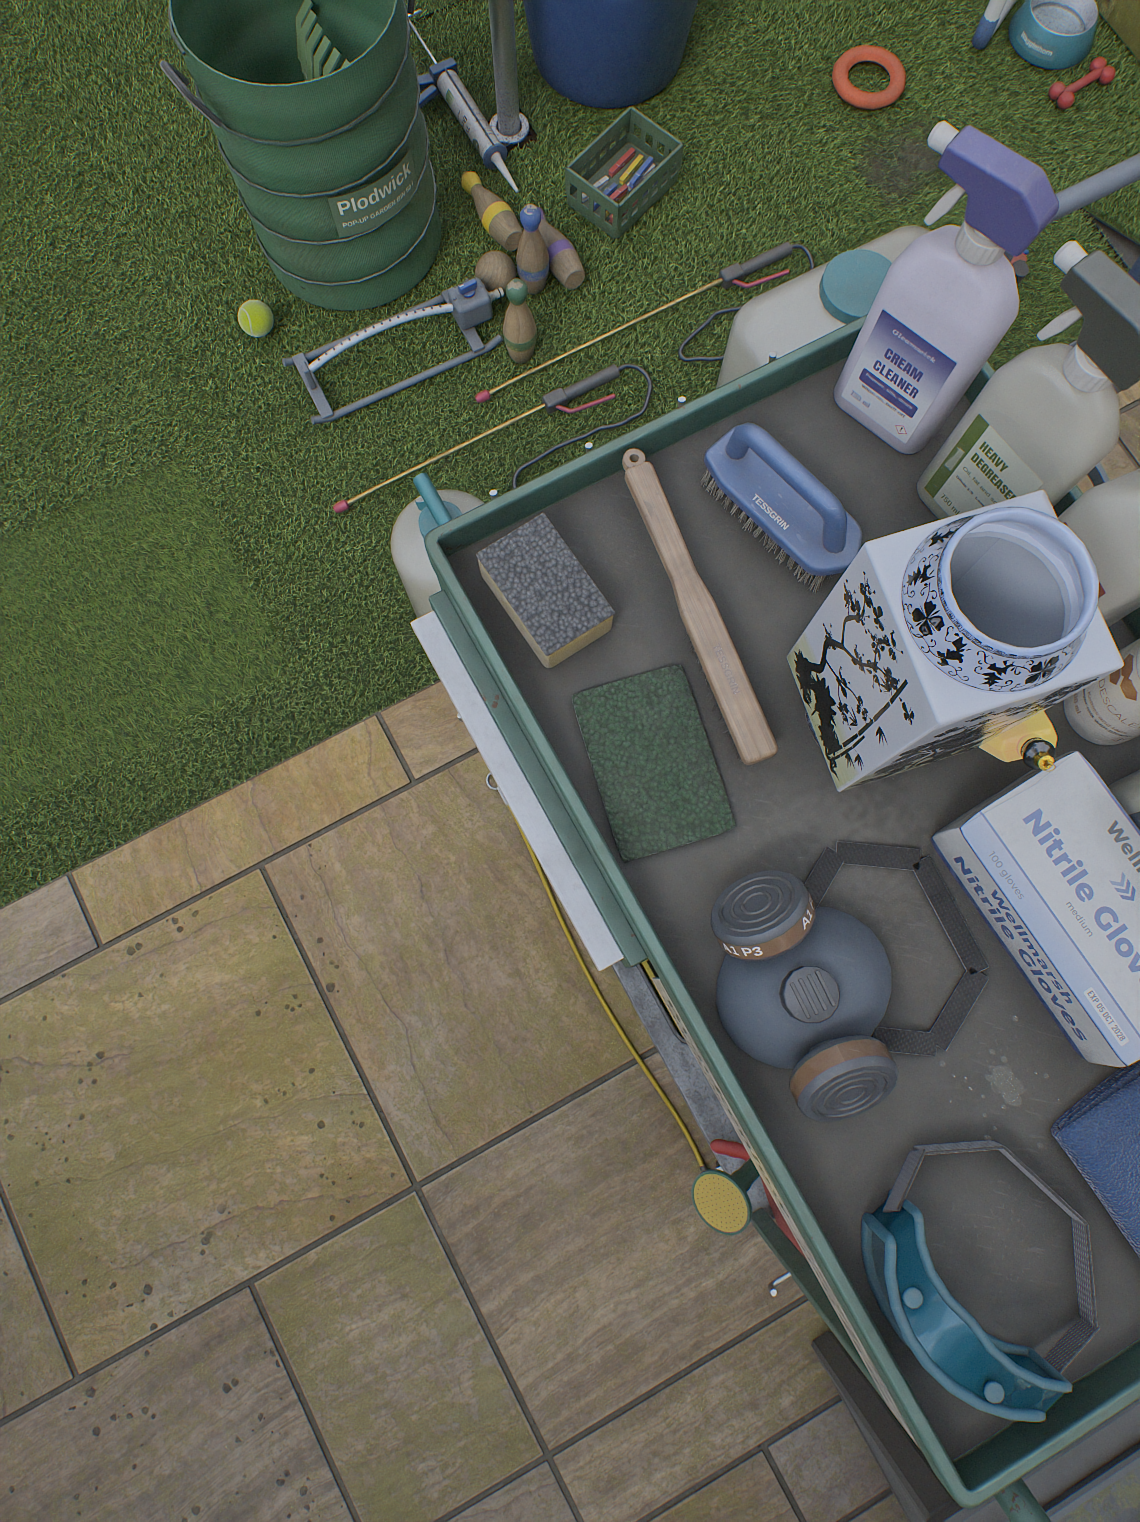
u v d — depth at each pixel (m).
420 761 1.726
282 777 1.718
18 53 2.065
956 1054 0.774
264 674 1.774
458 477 1.859
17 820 1.715
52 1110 1.597
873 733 0.684
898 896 0.801
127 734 1.749
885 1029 0.766
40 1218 1.562
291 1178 1.578
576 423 1.876
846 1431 1.504
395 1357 1.523
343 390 1.888
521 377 1.868
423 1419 1.505
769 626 0.850
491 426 1.882
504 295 1.941
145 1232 1.559
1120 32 2.057
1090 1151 0.736
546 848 0.828
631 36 1.838
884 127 2.028
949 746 0.717
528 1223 1.566
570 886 0.821
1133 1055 0.711
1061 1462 1.008
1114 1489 0.988
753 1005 0.738
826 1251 0.709
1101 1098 0.751
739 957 0.726
